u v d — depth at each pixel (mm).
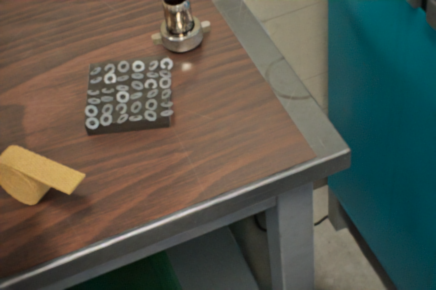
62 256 776
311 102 881
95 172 842
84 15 1020
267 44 952
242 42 959
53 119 901
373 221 1484
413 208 1284
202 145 853
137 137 870
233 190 810
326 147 836
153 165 841
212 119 877
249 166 827
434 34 1021
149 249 868
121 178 833
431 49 1043
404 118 1197
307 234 962
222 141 854
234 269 1459
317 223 1746
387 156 1311
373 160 1376
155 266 1446
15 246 788
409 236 1342
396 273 1465
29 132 891
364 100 1320
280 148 839
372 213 1474
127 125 868
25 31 1011
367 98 1305
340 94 1415
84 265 788
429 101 1100
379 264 1670
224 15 996
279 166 823
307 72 1553
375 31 1186
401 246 1393
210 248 1494
